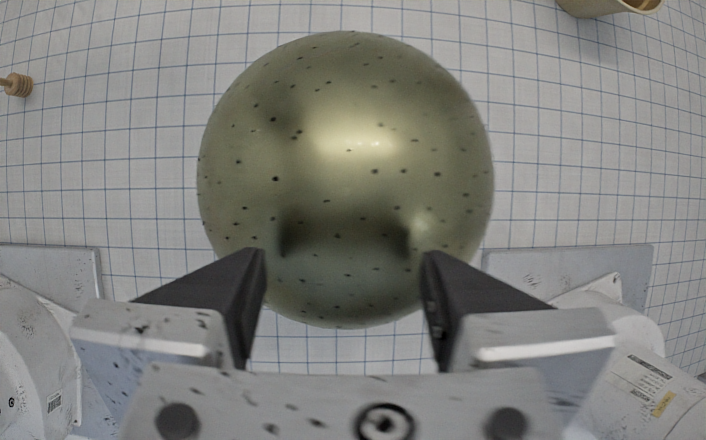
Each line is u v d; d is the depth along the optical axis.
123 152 0.299
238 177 0.120
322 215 0.114
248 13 0.296
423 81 0.125
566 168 0.340
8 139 0.282
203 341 0.066
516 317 0.074
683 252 0.371
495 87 0.324
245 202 0.120
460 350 0.076
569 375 0.071
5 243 0.294
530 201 0.340
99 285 0.303
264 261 0.113
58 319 0.292
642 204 0.355
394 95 0.118
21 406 0.225
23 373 0.226
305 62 0.122
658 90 0.342
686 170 0.358
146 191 0.306
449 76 0.139
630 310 0.283
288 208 0.115
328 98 0.115
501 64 0.322
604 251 0.342
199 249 0.317
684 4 0.334
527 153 0.334
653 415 0.194
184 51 0.294
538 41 0.323
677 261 0.372
